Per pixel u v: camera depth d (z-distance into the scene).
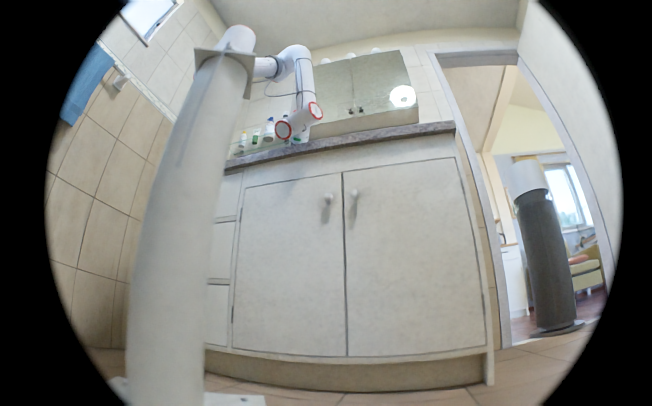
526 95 3.467
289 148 0.954
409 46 1.844
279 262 0.805
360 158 0.879
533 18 1.174
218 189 0.524
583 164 1.136
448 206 0.731
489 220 1.161
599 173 0.958
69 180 0.671
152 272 0.362
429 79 1.640
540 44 1.219
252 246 0.854
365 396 0.588
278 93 1.988
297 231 0.832
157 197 0.420
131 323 0.327
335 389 0.655
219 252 0.882
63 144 0.638
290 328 0.710
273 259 0.815
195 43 1.450
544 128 3.456
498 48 1.601
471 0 1.561
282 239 0.835
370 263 0.729
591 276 1.833
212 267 0.865
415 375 0.617
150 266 0.365
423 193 0.769
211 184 0.492
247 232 0.882
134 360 0.298
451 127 0.809
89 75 0.668
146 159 1.096
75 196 0.697
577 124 1.087
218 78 0.566
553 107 1.338
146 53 1.043
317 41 2.074
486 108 2.769
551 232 1.034
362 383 0.645
